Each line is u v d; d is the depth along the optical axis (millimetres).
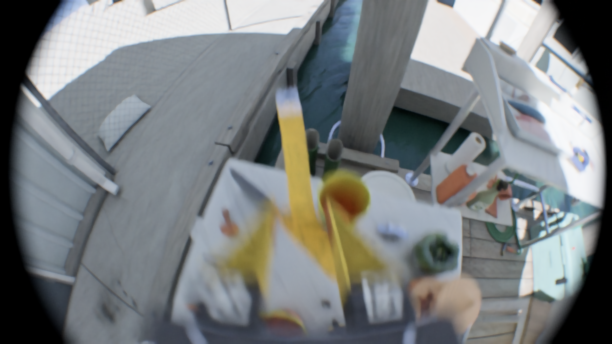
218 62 2145
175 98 1857
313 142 1247
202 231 410
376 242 406
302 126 180
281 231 417
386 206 445
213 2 3551
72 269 920
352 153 1445
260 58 2153
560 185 412
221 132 1433
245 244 137
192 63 2178
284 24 2643
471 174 763
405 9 669
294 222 165
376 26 792
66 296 805
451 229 415
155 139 1600
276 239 408
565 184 414
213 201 444
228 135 1419
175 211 1294
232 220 425
